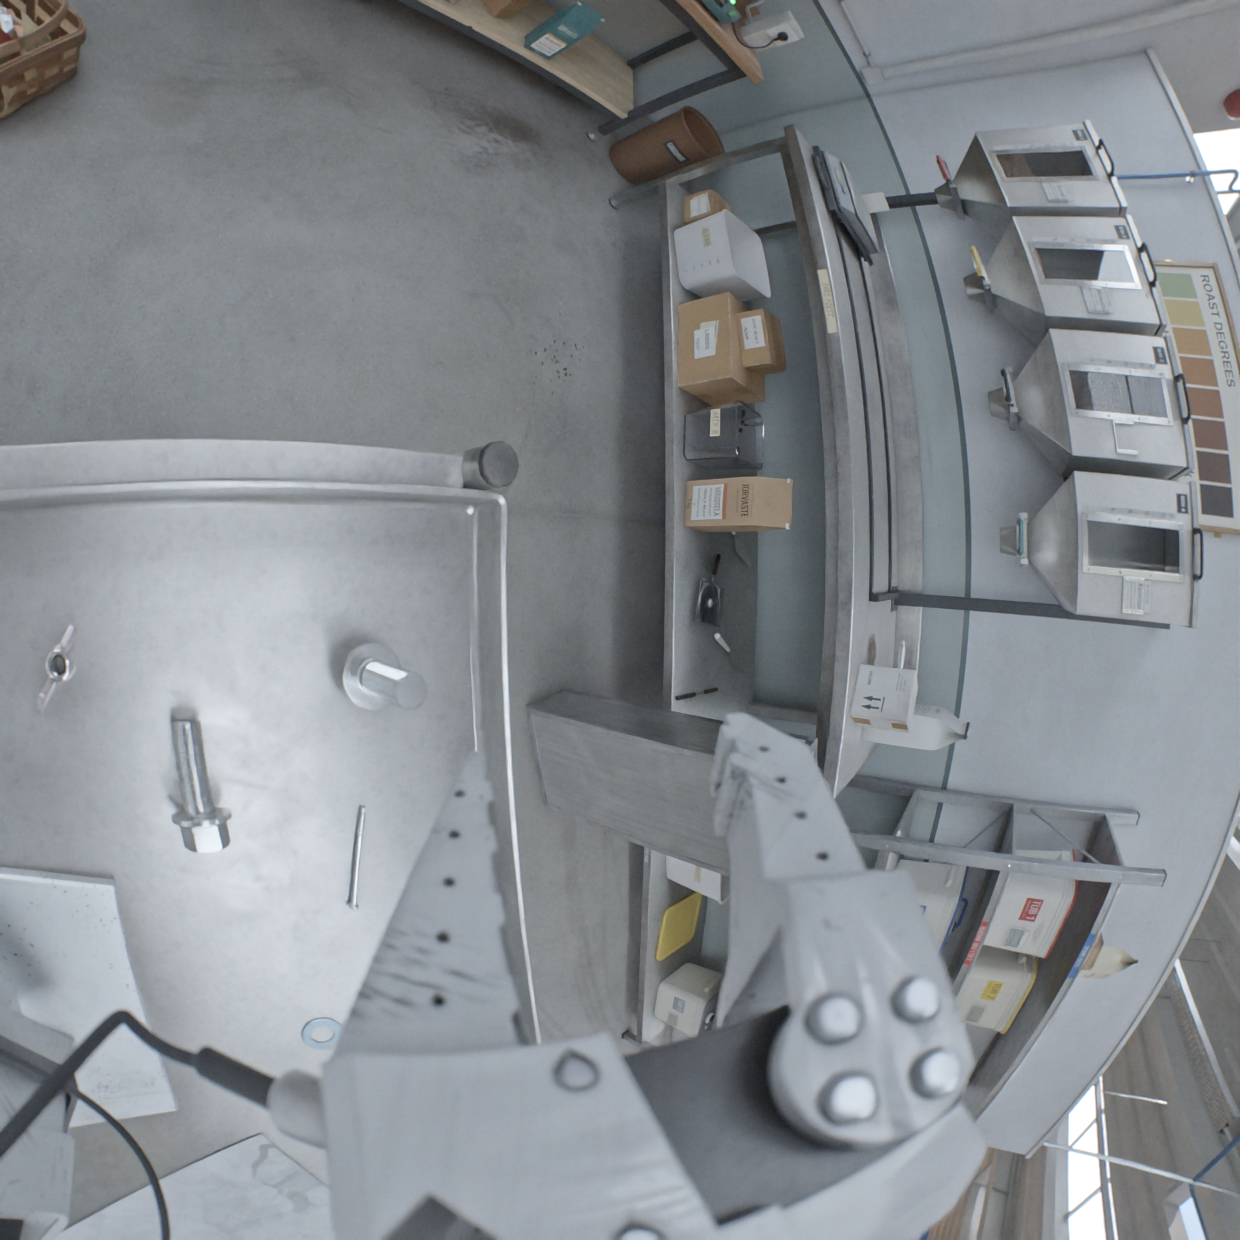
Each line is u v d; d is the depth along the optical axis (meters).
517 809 1.452
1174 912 0.794
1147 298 0.573
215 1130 0.127
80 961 0.098
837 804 1.777
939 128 1.057
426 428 1.144
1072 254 0.788
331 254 0.851
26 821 0.097
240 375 0.771
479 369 1.232
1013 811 1.244
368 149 0.811
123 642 0.145
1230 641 0.744
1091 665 1.143
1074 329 0.801
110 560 0.138
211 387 0.726
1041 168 0.737
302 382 0.885
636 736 1.209
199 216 0.564
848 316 1.149
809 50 0.998
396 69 0.749
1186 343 0.700
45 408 0.434
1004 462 1.296
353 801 0.240
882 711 1.146
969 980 1.081
